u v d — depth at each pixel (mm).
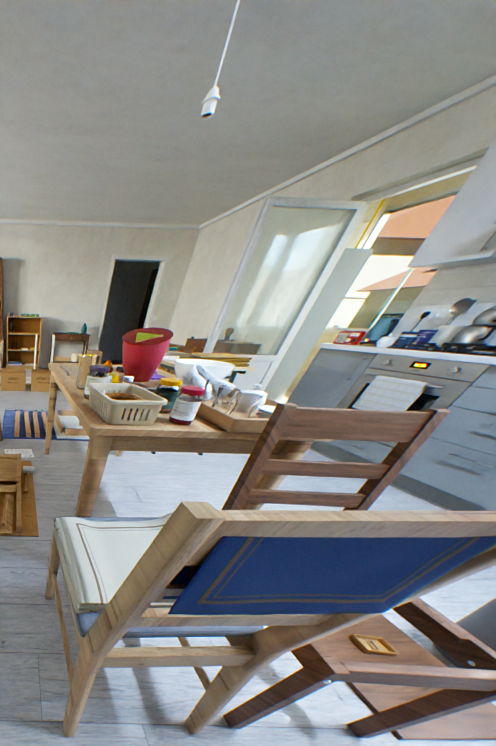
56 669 890
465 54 1721
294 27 1593
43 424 2924
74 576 626
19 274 5312
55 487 1852
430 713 630
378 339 2219
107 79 1971
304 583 314
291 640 488
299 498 778
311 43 1681
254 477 748
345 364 2235
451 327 1958
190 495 1806
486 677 523
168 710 803
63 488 1843
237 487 780
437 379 1745
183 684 861
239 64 1829
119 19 1577
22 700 815
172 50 1748
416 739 754
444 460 1708
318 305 3252
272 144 2630
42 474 2002
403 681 543
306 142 2588
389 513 258
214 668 904
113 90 2064
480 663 571
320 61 1793
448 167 2137
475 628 889
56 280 5360
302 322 3256
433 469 1752
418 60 1768
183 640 796
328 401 2350
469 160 2037
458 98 1997
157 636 564
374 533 262
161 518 825
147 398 864
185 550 266
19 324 5805
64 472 2036
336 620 422
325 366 2379
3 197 3953
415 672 527
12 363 6041
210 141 2611
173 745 737
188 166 3039
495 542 274
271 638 525
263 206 2633
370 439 684
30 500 1705
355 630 1011
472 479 1602
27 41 1717
